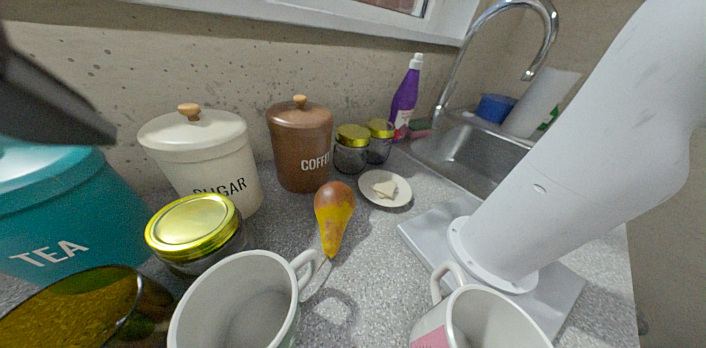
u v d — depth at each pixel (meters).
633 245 0.822
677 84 0.112
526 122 0.706
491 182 0.773
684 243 0.723
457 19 0.640
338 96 0.452
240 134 0.228
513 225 0.207
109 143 0.068
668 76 0.113
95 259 0.187
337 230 0.261
